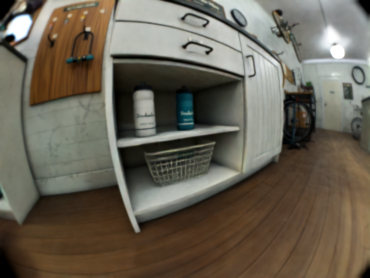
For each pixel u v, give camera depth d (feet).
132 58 0.965
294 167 2.564
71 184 1.831
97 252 0.812
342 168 1.711
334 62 6.340
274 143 2.625
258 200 1.712
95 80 1.839
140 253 0.946
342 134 6.294
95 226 1.195
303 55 9.155
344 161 1.985
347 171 1.480
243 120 1.878
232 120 2.069
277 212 1.343
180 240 1.165
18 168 0.829
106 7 1.405
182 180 1.928
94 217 1.361
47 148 1.513
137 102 1.259
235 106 1.960
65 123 1.702
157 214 1.538
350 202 0.711
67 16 0.955
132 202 1.365
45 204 1.210
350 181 1.120
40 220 0.814
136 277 0.647
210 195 1.994
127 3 0.699
